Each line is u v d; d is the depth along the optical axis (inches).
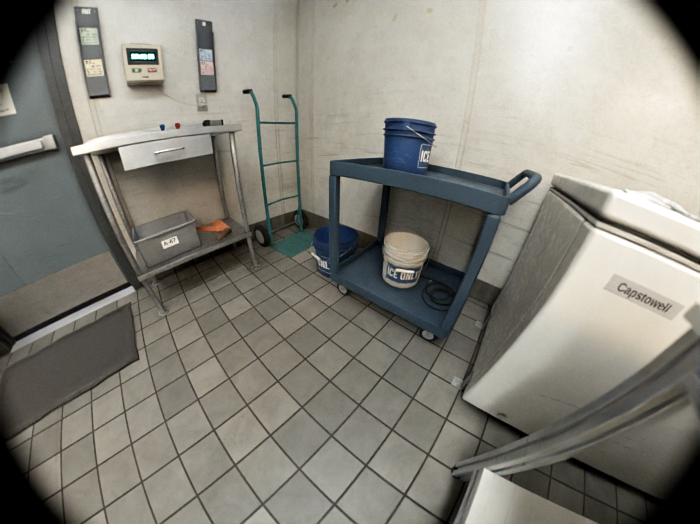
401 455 21.16
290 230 77.09
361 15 34.41
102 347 26.82
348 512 15.38
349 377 31.21
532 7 17.38
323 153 61.99
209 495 14.60
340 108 50.90
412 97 38.45
